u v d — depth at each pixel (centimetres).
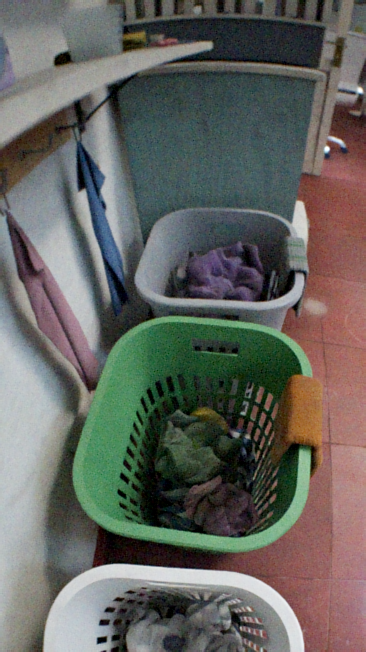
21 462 50.3
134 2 20.9
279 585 95.2
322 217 155.7
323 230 150.7
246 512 73.4
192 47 21.3
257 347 60.6
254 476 105.5
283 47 34.0
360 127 244.5
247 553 98.0
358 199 167.4
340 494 104.0
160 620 65.2
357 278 137.6
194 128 53.3
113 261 59.8
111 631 61.0
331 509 102.6
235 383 88.5
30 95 6.7
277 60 37.8
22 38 14.1
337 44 77.0
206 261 66.9
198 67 37.4
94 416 50.8
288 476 54.3
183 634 60.7
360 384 117.4
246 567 96.8
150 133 54.2
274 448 54.3
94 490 50.7
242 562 97.2
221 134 54.7
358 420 112.5
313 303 130.4
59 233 47.7
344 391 116.2
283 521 46.0
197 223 74.2
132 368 61.2
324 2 19.7
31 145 29.4
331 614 92.5
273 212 75.4
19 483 50.2
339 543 99.2
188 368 69.1
